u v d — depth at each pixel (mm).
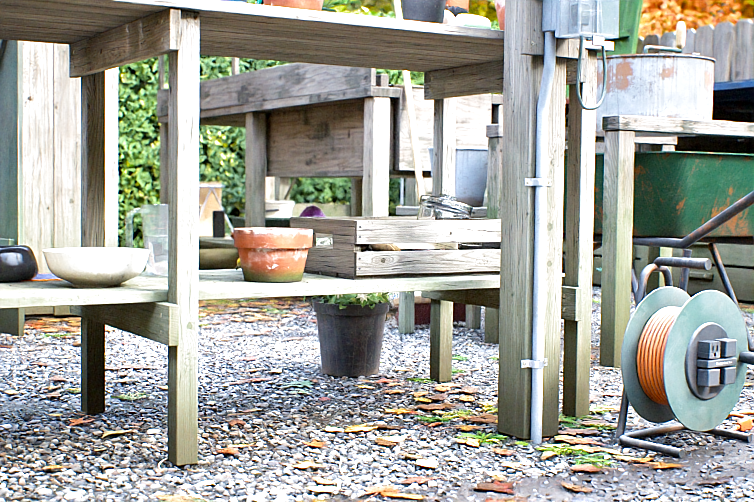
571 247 2427
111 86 4196
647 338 2159
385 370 3073
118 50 2129
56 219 4134
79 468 1944
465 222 2410
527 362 2193
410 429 2299
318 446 2108
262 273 2180
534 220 2188
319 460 2035
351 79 4236
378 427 2306
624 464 2034
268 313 4380
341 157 4521
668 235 3237
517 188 2208
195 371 1970
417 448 2144
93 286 2024
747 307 4874
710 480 1897
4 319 3517
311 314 4444
